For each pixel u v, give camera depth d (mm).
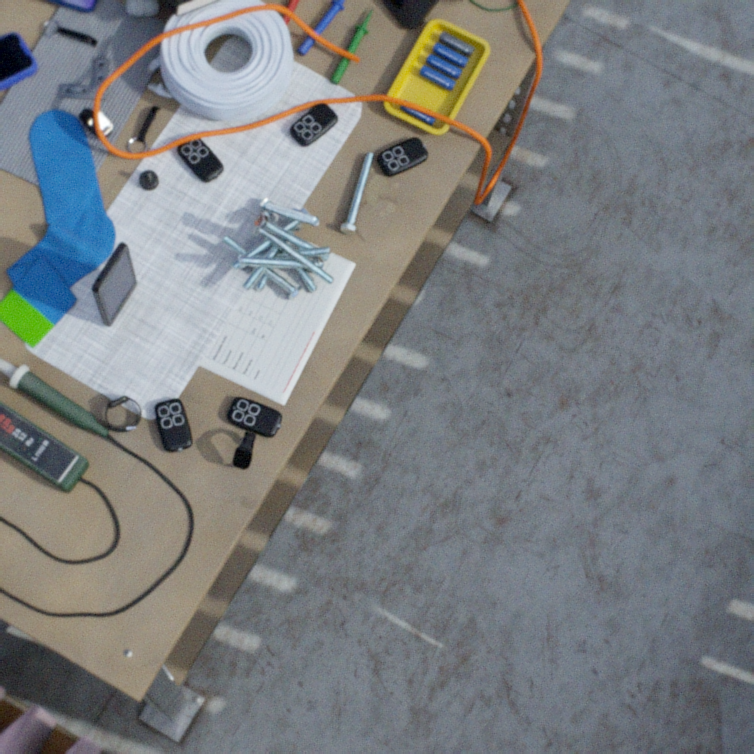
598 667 2560
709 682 2567
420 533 2606
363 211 1887
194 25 1868
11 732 1903
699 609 2604
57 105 1894
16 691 2474
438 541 2604
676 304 2772
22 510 1742
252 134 1906
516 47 1974
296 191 1887
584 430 2685
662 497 2659
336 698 2511
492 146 2505
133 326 1817
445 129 1910
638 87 2901
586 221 2808
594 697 2544
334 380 1819
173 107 1910
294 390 1810
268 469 1779
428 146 1921
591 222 2808
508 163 2831
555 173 2832
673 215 2825
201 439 1783
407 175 1907
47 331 1805
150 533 1745
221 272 1847
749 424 2712
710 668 2574
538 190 2819
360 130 1921
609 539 2629
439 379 2693
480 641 2558
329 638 2540
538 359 2718
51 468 1729
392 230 1883
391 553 2591
